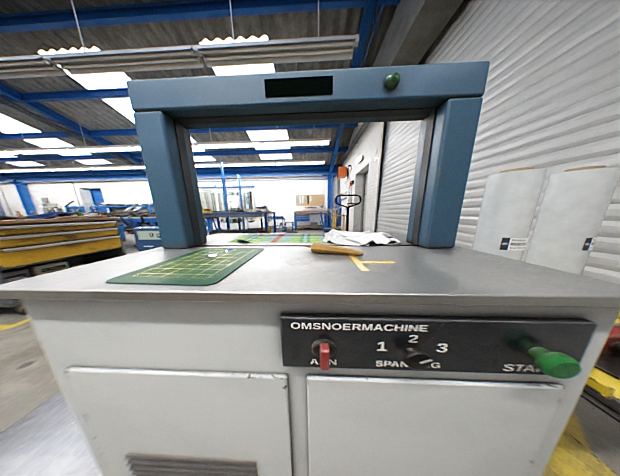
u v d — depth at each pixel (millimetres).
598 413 581
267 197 6764
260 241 578
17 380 723
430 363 211
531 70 830
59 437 490
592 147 646
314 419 274
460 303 202
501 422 257
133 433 303
